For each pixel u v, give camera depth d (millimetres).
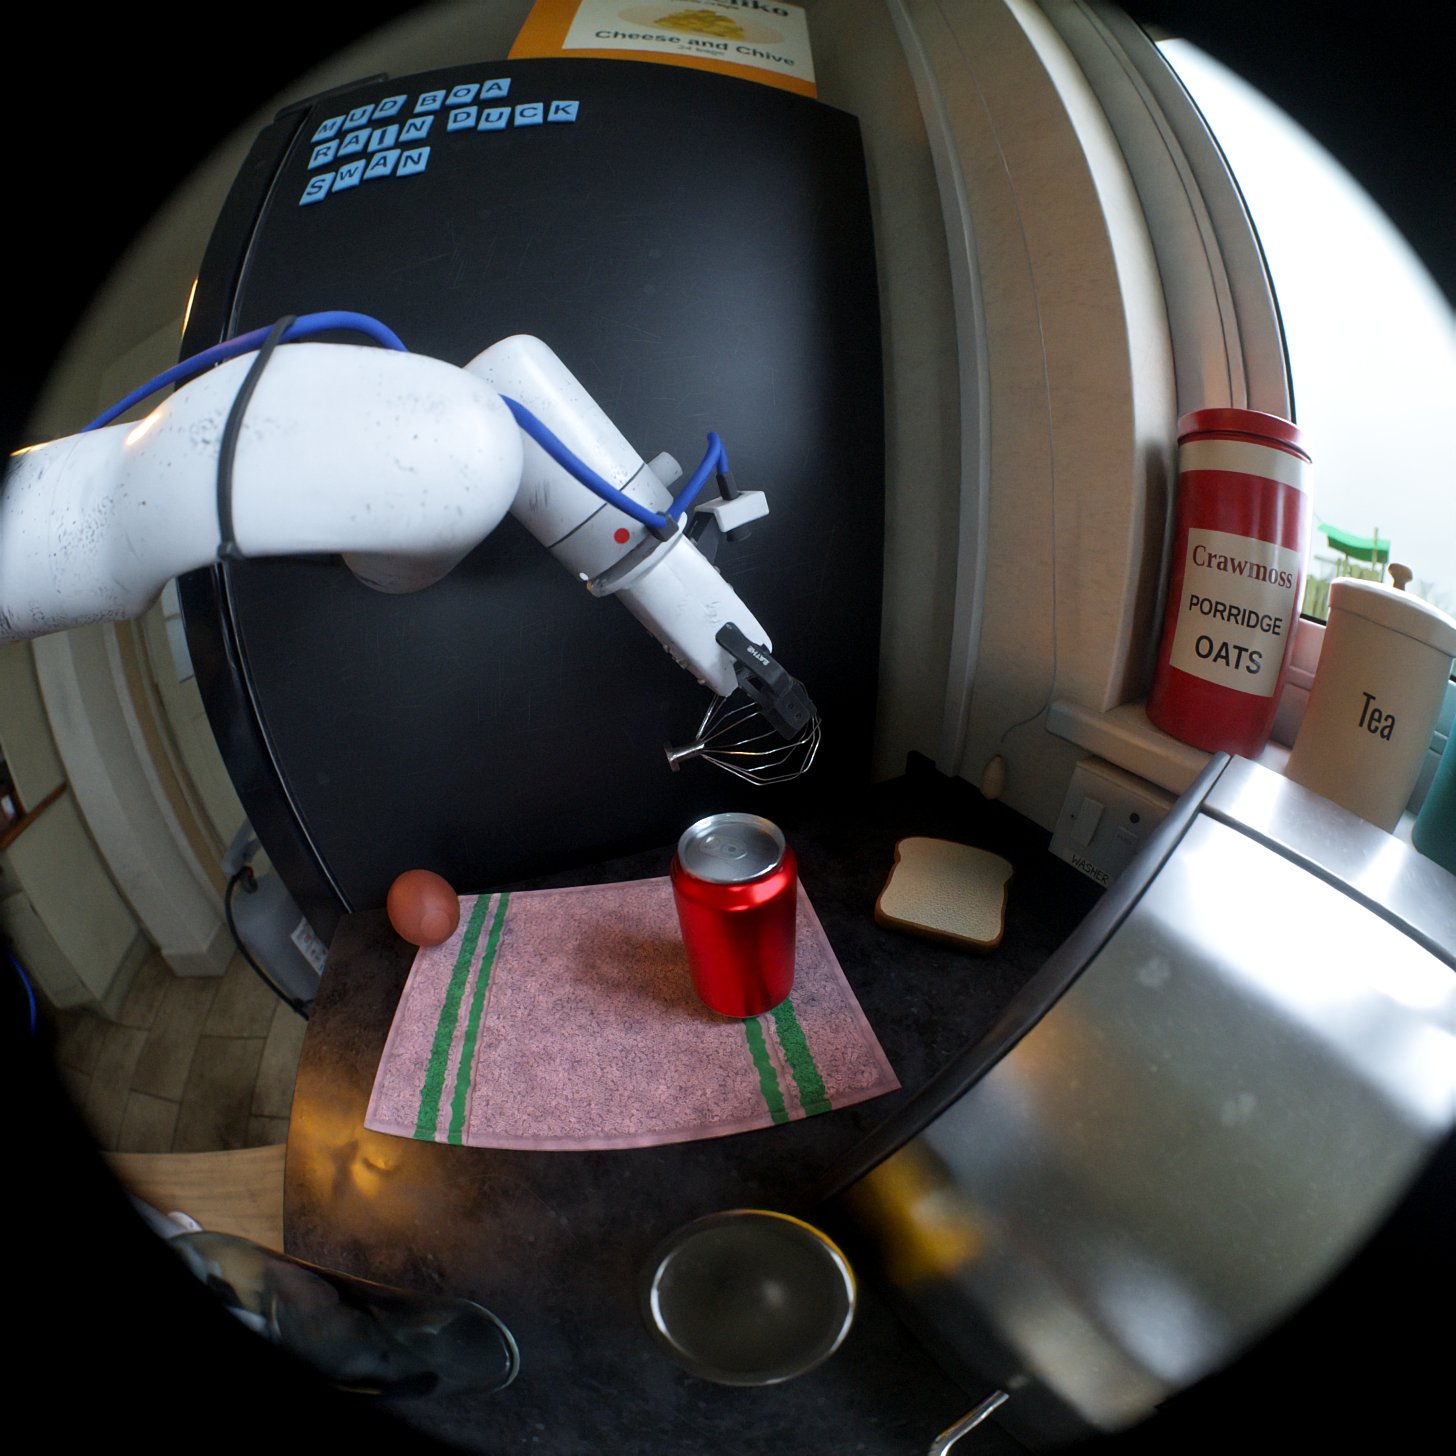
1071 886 328
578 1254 103
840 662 478
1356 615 110
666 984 266
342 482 83
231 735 221
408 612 281
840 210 279
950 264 267
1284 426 119
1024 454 304
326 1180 84
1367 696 107
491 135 120
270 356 51
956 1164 89
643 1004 250
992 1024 108
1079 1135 72
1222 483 170
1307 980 56
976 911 303
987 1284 55
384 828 320
